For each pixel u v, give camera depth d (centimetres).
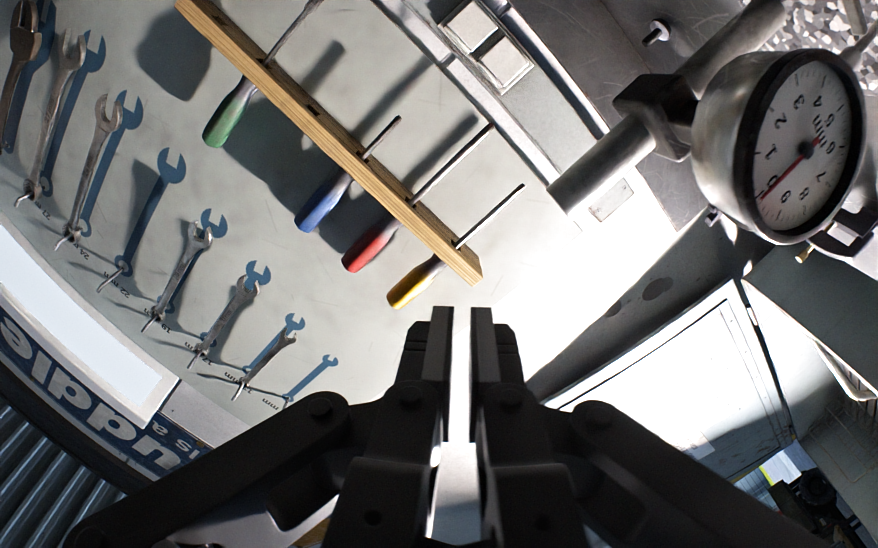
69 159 40.7
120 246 47.3
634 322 61.0
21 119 36.9
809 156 8.3
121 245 47.3
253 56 34.5
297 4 36.6
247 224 47.3
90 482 205.8
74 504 181.9
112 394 47.8
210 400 65.0
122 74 37.1
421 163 45.4
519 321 59.1
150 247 47.8
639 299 58.9
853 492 55.9
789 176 8.8
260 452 5.5
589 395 61.9
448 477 77.7
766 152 8.4
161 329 54.2
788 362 59.4
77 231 42.9
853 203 21.1
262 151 43.4
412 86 41.5
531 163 48.6
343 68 40.1
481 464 7.4
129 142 41.0
